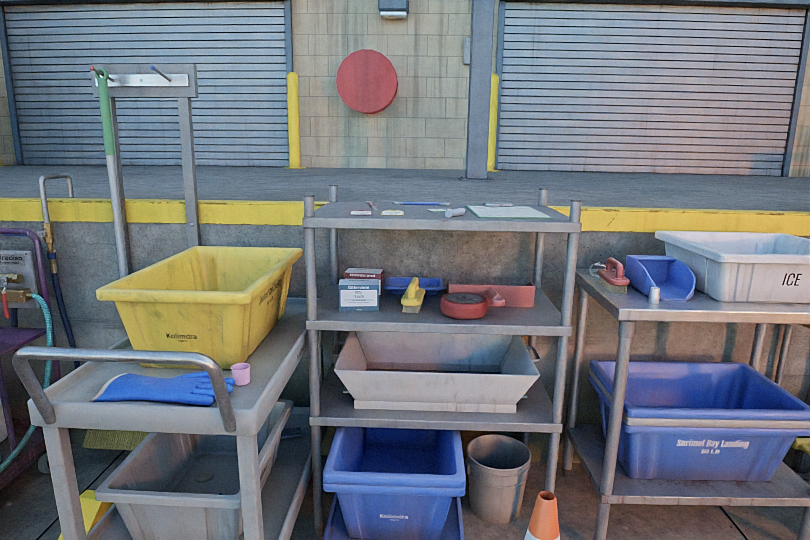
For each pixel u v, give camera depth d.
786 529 1.829
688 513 1.919
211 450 1.826
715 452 1.691
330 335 2.141
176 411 1.163
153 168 4.958
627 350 1.554
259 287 1.394
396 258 2.056
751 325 2.065
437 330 1.591
